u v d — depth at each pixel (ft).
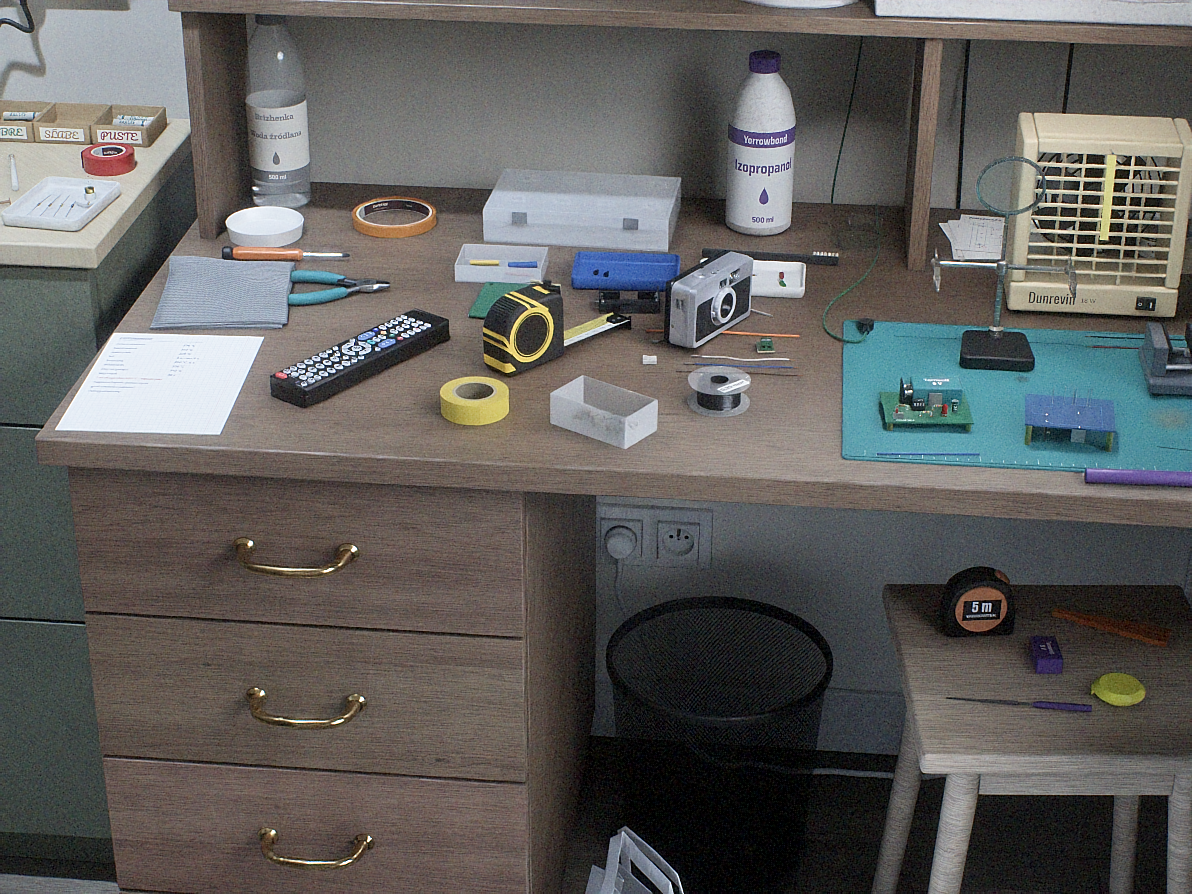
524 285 7.326
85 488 6.494
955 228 7.792
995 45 7.835
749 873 8.506
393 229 7.718
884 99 7.970
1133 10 6.999
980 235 7.727
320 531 6.477
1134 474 6.093
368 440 6.334
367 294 7.285
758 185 7.667
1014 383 6.683
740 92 7.595
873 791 9.008
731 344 6.943
